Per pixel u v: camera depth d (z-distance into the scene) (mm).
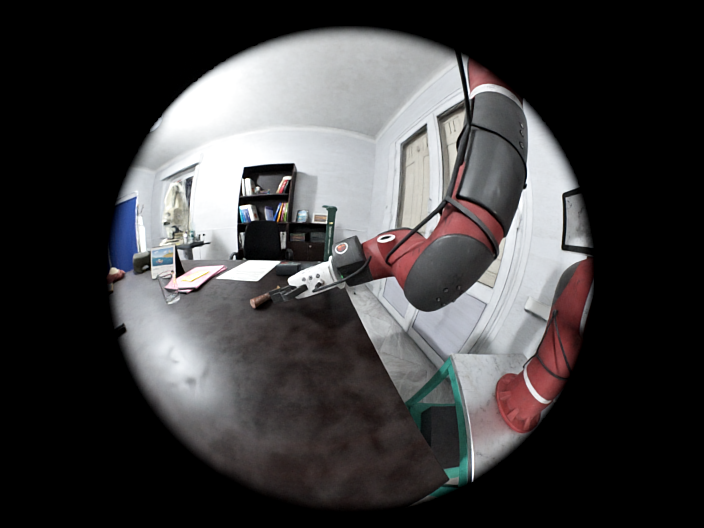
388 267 211
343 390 117
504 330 337
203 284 271
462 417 98
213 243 1635
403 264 148
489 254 72
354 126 1426
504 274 377
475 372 188
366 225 2338
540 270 178
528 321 211
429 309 126
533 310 188
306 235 2102
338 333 222
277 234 1290
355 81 484
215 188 1319
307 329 220
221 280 330
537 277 194
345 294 379
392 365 813
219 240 1668
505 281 370
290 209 1785
